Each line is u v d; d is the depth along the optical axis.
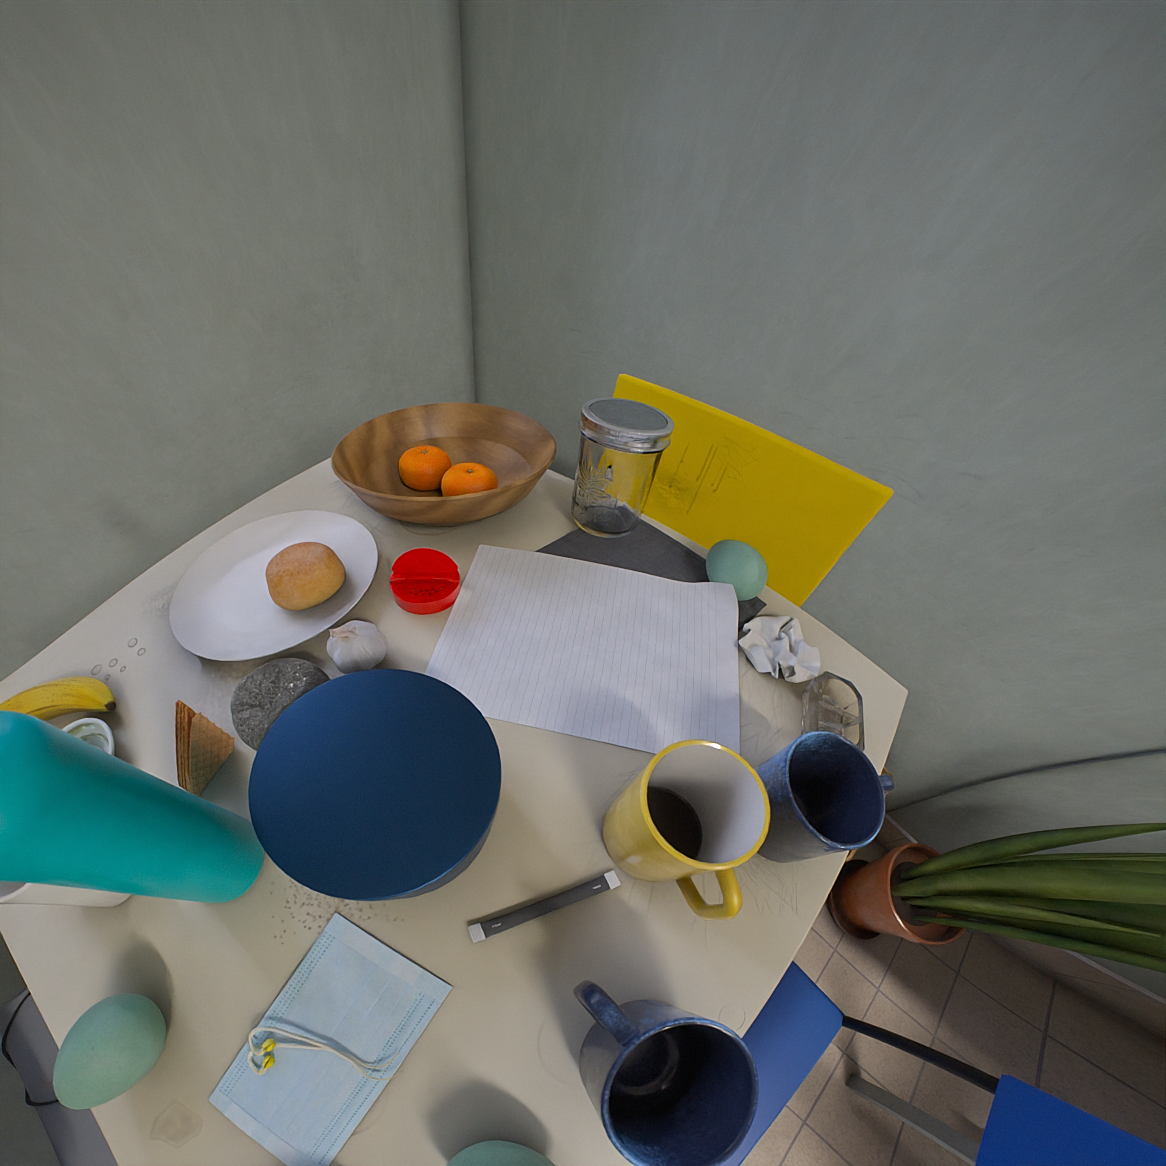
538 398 0.831
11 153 0.388
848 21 0.378
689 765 0.262
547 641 0.373
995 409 0.417
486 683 0.356
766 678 0.360
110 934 0.273
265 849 0.230
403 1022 0.255
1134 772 0.547
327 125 0.484
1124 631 0.466
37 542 0.535
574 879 0.294
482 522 0.442
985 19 0.353
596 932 0.279
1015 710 0.576
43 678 0.372
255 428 0.657
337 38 0.469
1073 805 0.613
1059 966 0.837
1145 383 0.380
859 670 0.367
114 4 0.393
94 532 0.584
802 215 0.422
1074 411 0.399
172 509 0.659
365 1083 0.237
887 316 0.422
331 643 0.332
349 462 0.407
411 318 0.678
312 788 0.244
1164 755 0.522
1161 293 0.361
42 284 0.418
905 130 0.379
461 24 0.527
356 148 0.507
